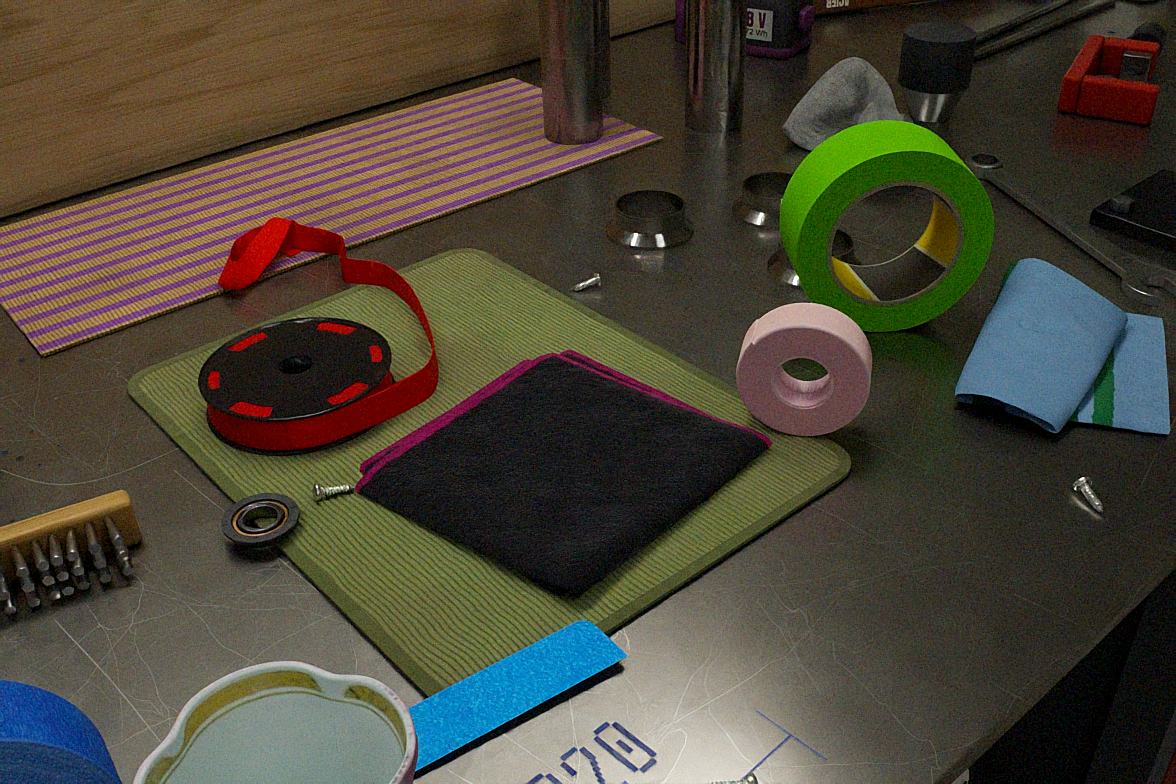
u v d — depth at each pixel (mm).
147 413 664
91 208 903
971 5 1316
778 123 1019
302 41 1004
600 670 488
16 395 686
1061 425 620
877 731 462
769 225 841
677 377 677
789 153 961
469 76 1135
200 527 580
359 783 404
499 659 497
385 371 645
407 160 963
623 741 462
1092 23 1251
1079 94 1010
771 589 532
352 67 1047
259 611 529
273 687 387
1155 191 855
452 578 540
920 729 462
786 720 469
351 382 638
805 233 678
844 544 557
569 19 922
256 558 560
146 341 735
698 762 453
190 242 846
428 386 663
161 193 923
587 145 979
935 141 678
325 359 658
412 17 1066
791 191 703
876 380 674
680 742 461
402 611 522
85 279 802
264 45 982
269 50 987
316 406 620
